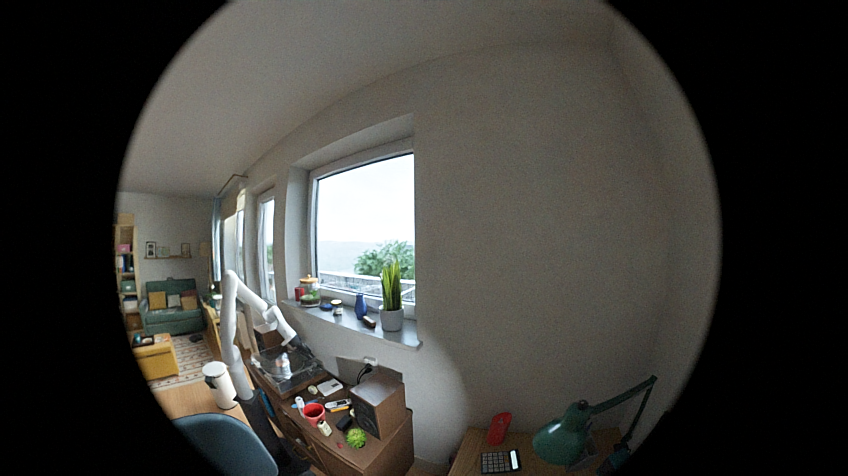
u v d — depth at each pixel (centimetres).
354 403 64.5
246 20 28.2
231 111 83.9
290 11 34.6
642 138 38.7
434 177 78.4
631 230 44.8
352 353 99.5
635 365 38.5
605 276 49.8
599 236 51.2
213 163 145.6
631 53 24.8
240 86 66.5
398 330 91.9
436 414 76.9
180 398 59.5
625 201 45.7
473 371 70.4
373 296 119.0
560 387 53.6
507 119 64.7
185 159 111.7
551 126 57.3
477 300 70.9
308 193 148.0
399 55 74.9
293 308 115.9
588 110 49.3
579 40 42.6
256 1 21.7
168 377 69.5
